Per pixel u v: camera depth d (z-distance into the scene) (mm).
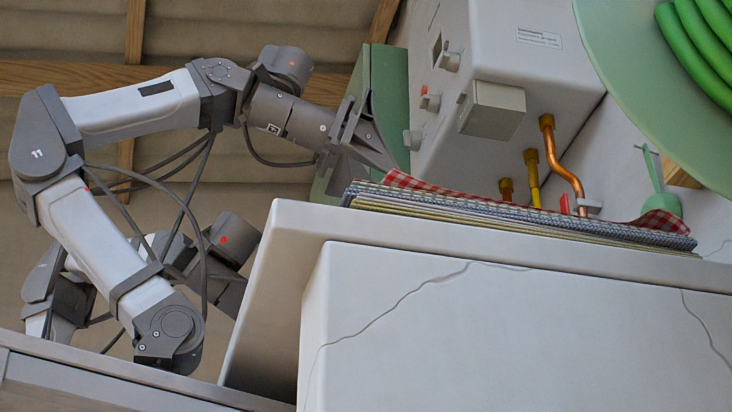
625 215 1397
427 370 696
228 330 3504
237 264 1382
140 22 2876
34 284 1507
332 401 665
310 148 1265
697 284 799
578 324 749
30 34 2952
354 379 678
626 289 778
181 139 3521
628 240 829
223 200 3794
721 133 664
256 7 2998
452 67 1541
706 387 746
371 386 679
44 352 804
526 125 1573
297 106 1248
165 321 1036
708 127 664
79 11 2885
